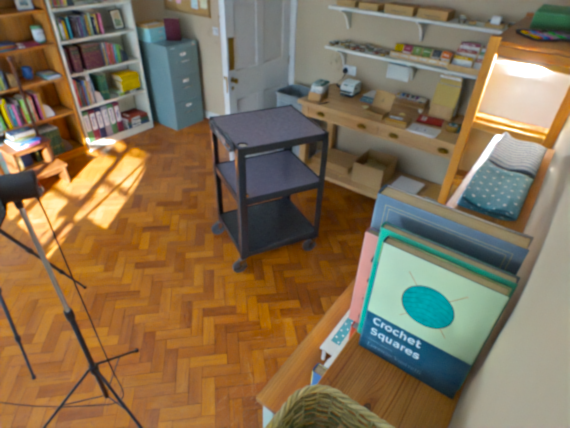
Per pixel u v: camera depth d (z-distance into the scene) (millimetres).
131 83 4648
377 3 3264
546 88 1739
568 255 323
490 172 1181
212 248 3249
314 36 3899
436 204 593
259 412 2168
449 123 3125
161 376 2320
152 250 3204
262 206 3424
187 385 2280
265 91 4117
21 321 2599
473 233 544
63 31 3844
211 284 2925
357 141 4175
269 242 3036
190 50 4743
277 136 2583
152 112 5196
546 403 203
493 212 1058
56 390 2229
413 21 3297
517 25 2019
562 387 190
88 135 4451
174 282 2928
